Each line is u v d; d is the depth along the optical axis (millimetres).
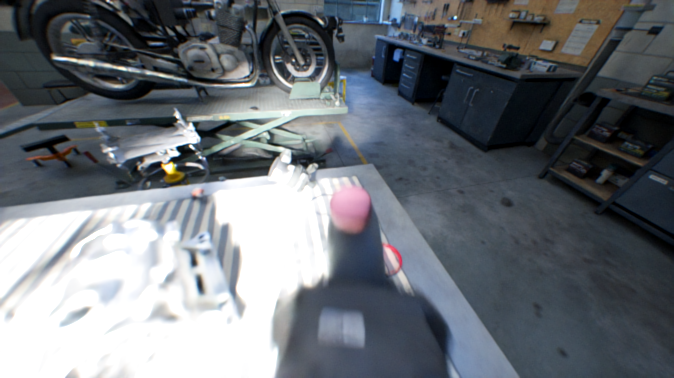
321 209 625
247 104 1944
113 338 250
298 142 2706
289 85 2061
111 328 258
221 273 439
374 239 203
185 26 3077
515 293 1354
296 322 122
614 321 1253
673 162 1530
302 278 463
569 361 1095
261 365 348
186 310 344
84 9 1428
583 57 2329
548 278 1444
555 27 2517
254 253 504
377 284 199
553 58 2577
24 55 2915
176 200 626
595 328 1220
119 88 1732
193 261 480
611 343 1166
